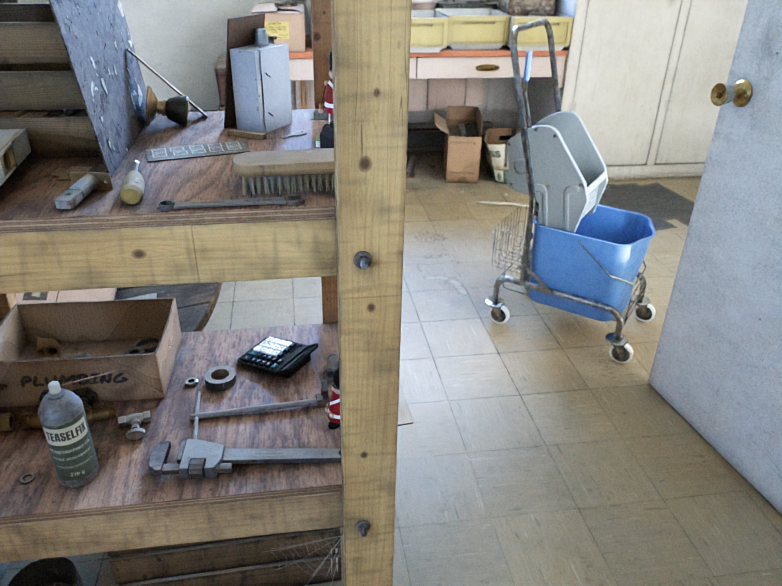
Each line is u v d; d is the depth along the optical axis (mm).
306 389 1359
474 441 1854
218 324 2368
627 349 2162
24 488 1111
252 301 2515
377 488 1096
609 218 2335
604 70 3490
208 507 1113
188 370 1409
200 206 864
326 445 1214
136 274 887
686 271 1860
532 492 1691
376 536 1153
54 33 947
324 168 905
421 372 2135
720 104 1577
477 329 2367
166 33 3659
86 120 1011
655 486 1716
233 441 1219
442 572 1478
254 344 1500
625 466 1778
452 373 2133
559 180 2105
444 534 1570
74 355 1437
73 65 880
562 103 3545
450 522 1601
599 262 2114
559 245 2166
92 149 1034
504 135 3919
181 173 982
